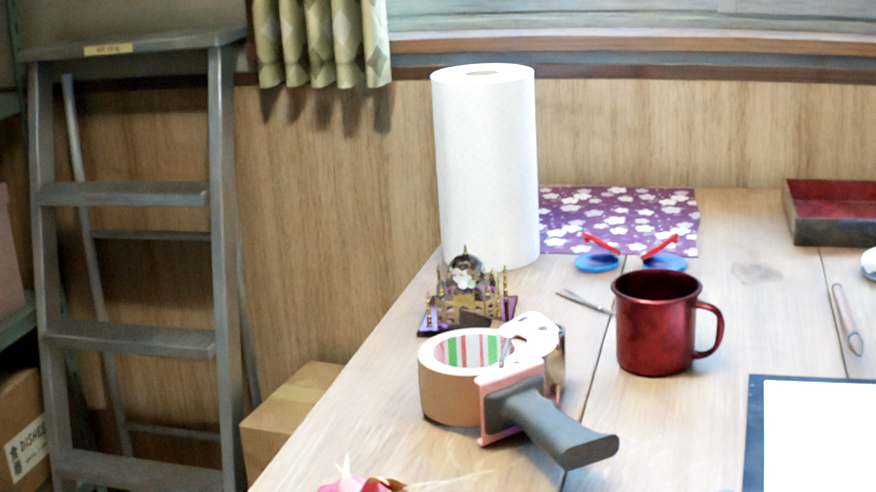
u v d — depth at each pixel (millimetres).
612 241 1309
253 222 1773
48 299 1746
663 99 1506
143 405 1989
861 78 1406
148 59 1725
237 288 1668
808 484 739
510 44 1524
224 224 1617
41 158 1711
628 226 1361
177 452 2006
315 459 847
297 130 1690
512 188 1205
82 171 1793
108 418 2030
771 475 758
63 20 1747
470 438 864
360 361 1024
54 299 1764
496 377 833
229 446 1662
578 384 943
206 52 1690
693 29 1502
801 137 1464
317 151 1693
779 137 1474
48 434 1774
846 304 1018
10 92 1788
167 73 1724
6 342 1745
